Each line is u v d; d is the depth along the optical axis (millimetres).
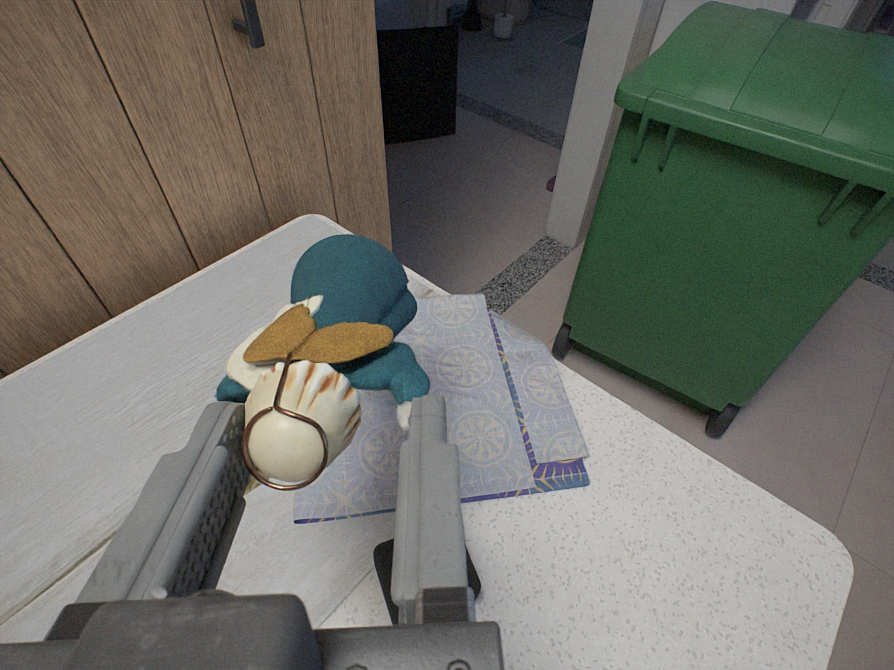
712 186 866
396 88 2016
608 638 315
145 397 414
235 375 184
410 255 1707
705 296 1006
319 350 183
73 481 366
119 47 393
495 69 2735
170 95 439
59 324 467
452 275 1651
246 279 509
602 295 1154
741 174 829
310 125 567
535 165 2112
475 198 1940
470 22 3061
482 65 2763
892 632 1014
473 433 399
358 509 358
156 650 70
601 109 1407
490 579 335
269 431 145
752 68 795
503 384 431
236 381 190
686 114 789
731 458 1255
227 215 544
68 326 474
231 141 504
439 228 1810
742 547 355
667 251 992
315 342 189
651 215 963
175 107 447
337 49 543
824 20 1404
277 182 572
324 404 154
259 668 68
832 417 1346
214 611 74
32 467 371
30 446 382
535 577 337
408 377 189
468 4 3257
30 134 378
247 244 584
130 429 395
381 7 2163
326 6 508
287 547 342
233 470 158
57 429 392
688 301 1036
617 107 1408
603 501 373
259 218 579
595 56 1335
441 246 1745
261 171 548
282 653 70
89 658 69
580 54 2920
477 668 87
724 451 1267
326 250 267
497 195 1959
